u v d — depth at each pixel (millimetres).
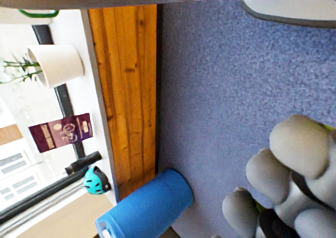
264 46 785
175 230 2110
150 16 1014
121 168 1419
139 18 978
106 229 1354
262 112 893
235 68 907
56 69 885
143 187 1509
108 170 1364
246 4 545
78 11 786
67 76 939
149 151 1562
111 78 1022
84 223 1891
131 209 1339
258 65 828
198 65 1053
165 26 1123
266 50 785
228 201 83
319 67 689
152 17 1025
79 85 1124
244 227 77
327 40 655
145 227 1302
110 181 1435
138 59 1083
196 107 1182
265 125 907
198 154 1340
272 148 60
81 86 1106
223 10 850
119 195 1558
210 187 1382
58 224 1665
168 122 1456
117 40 953
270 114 870
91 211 1880
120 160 1371
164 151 1661
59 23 981
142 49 1071
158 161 1803
